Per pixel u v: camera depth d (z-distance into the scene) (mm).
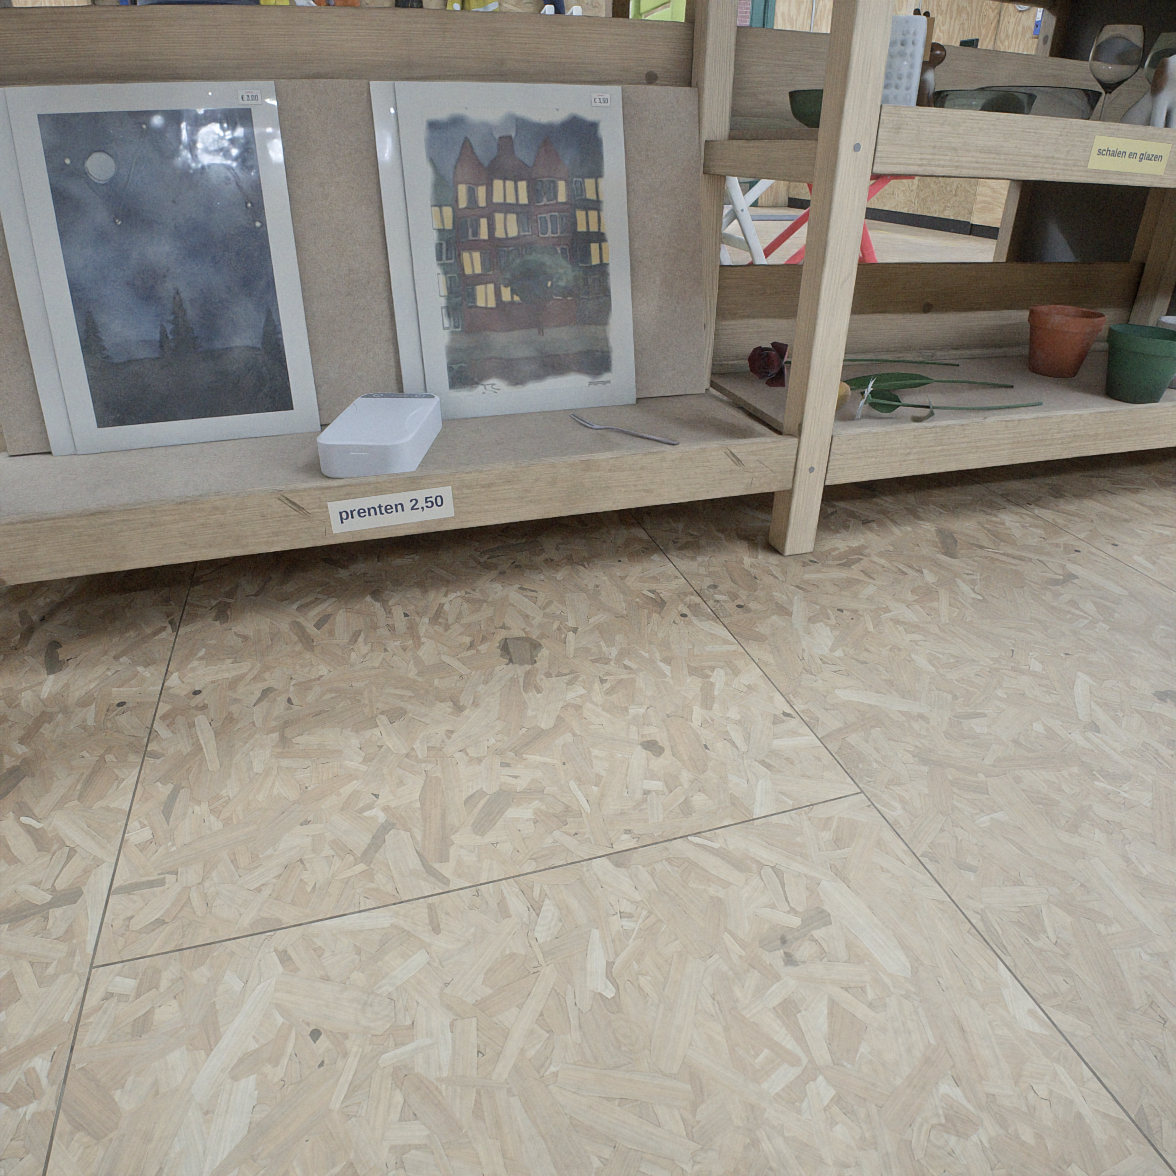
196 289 935
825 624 883
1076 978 500
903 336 1385
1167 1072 443
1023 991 493
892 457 1002
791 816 629
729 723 731
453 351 1042
